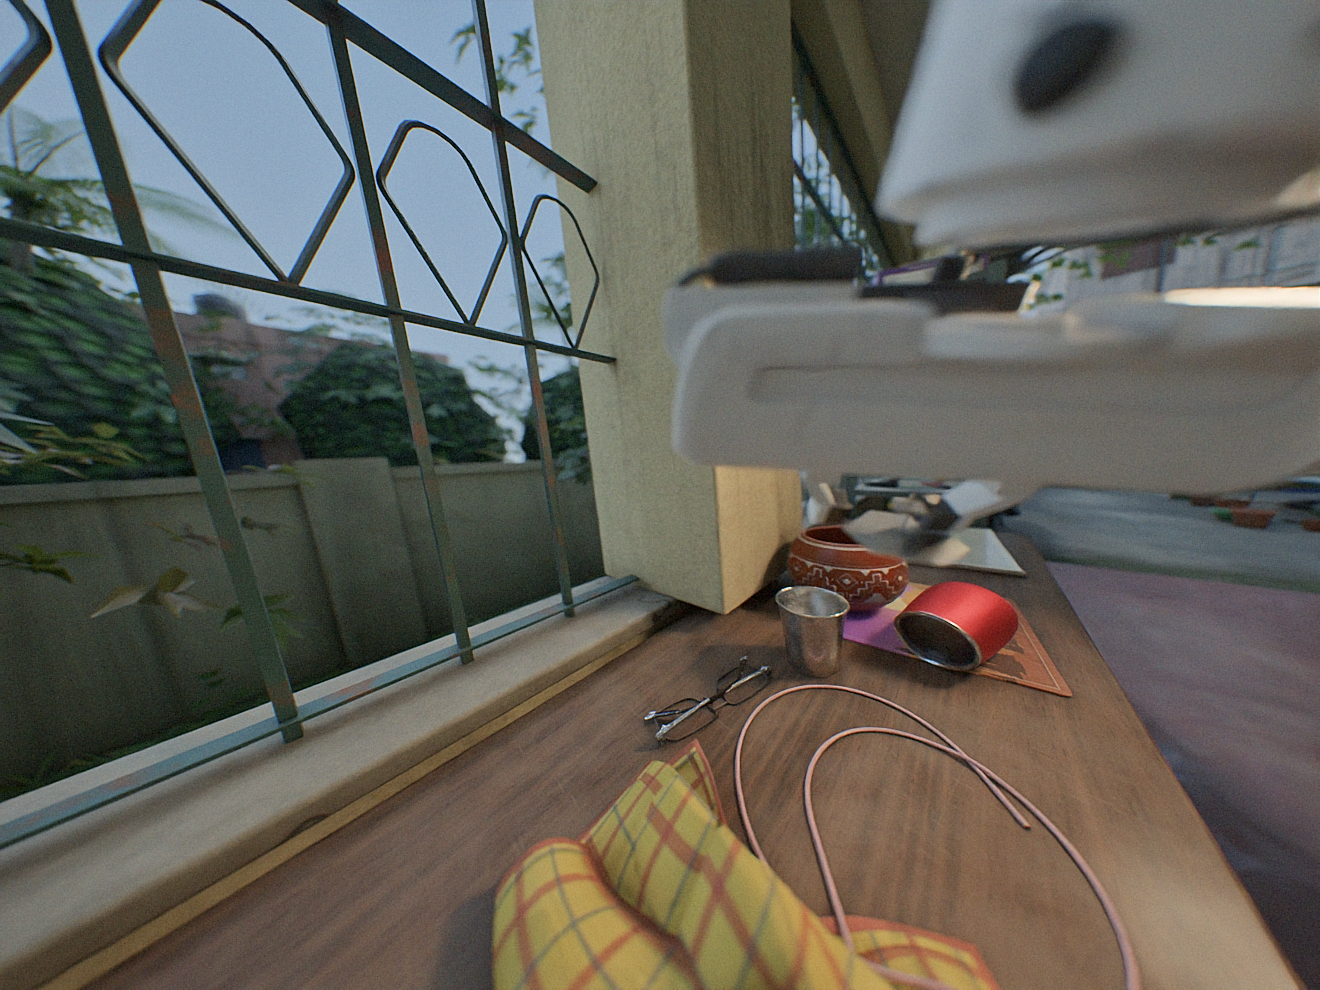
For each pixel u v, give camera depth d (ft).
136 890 0.572
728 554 1.411
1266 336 0.235
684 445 0.431
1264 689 3.313
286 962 0.537
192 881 0.609
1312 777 2.468
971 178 0.213
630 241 1.388
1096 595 5.399
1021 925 0.539
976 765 0.795
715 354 0.338
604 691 1.123
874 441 0.382
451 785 0.820
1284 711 3.048
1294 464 0.322
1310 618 4.481
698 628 1.496
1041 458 0.364
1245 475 0.340
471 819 0.739
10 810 0.721
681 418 0.403
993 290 0.426
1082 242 0.300
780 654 1.279
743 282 0.325
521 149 1.274
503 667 1.141
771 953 0.420
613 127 1.340
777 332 0.313
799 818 0.710
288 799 0.716
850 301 0.321
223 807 0.706
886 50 3.929
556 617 1.483
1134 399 0.314
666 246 1.274
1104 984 0.478
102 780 0.783
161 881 0.587
